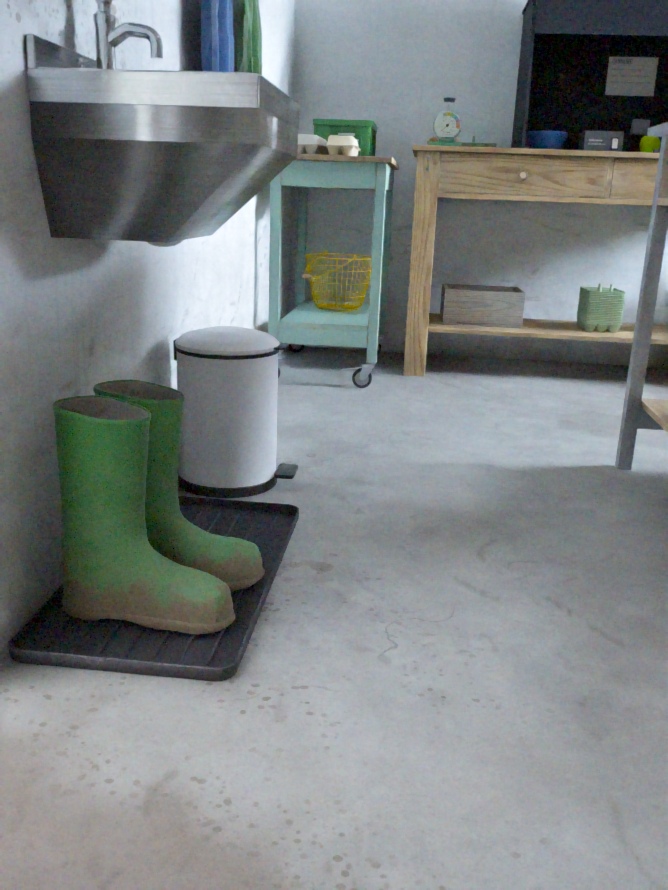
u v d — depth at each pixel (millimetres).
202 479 1988
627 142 3578
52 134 1288
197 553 1499
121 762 1064
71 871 892
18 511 1337
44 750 1081
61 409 1292
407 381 3340
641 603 1546
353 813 992
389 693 1235
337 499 2014
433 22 3542
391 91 3637
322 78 3653
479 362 3791
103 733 1119
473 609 1498
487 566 1677
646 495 2126
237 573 1507
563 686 1270
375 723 1163
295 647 1350
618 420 2861
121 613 1379
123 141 1280
